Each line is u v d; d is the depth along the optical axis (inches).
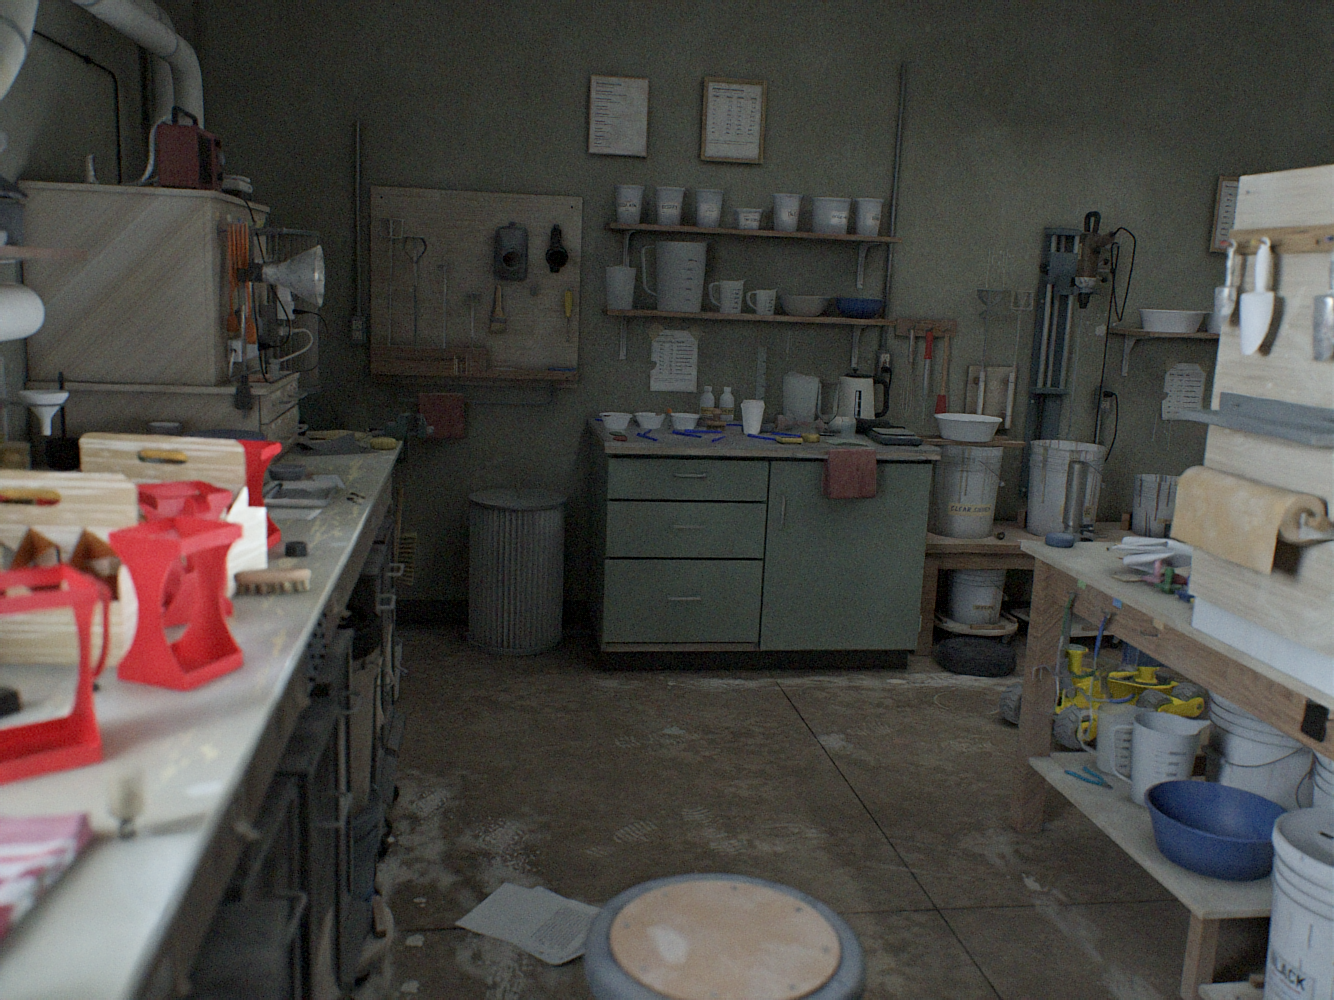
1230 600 87.28
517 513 173.14
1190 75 192.27
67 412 110.26
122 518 58.42
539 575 176.13
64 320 108.76
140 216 108.09
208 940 44.84
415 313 178.28
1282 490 78.09
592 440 186.49
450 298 180.83
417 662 171.28
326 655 78.30
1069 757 123.79
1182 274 198.37
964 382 196.20
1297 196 80.71
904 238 190.25
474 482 187.26
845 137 185.89
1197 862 99.23
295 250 162.82
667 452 162.81
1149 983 98.54
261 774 52.63
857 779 137.04
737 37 180.68
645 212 183.47
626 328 185.94
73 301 108.57
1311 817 88.49
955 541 182.96
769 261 187.71
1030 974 99.09
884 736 150.64
